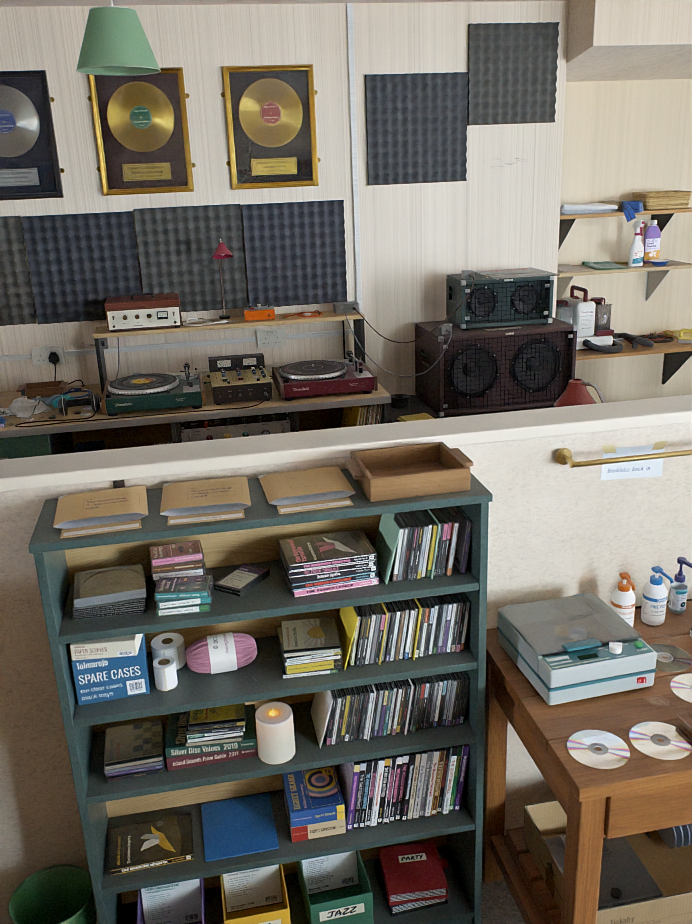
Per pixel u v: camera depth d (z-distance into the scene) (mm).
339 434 1975
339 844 1986
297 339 4412
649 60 4270
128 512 1680
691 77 4684
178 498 1740
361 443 1909
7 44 3745
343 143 4144
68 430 3616
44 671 1948
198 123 3993
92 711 1765
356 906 2065
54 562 1719
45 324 4152
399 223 4319
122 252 4095
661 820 1654
